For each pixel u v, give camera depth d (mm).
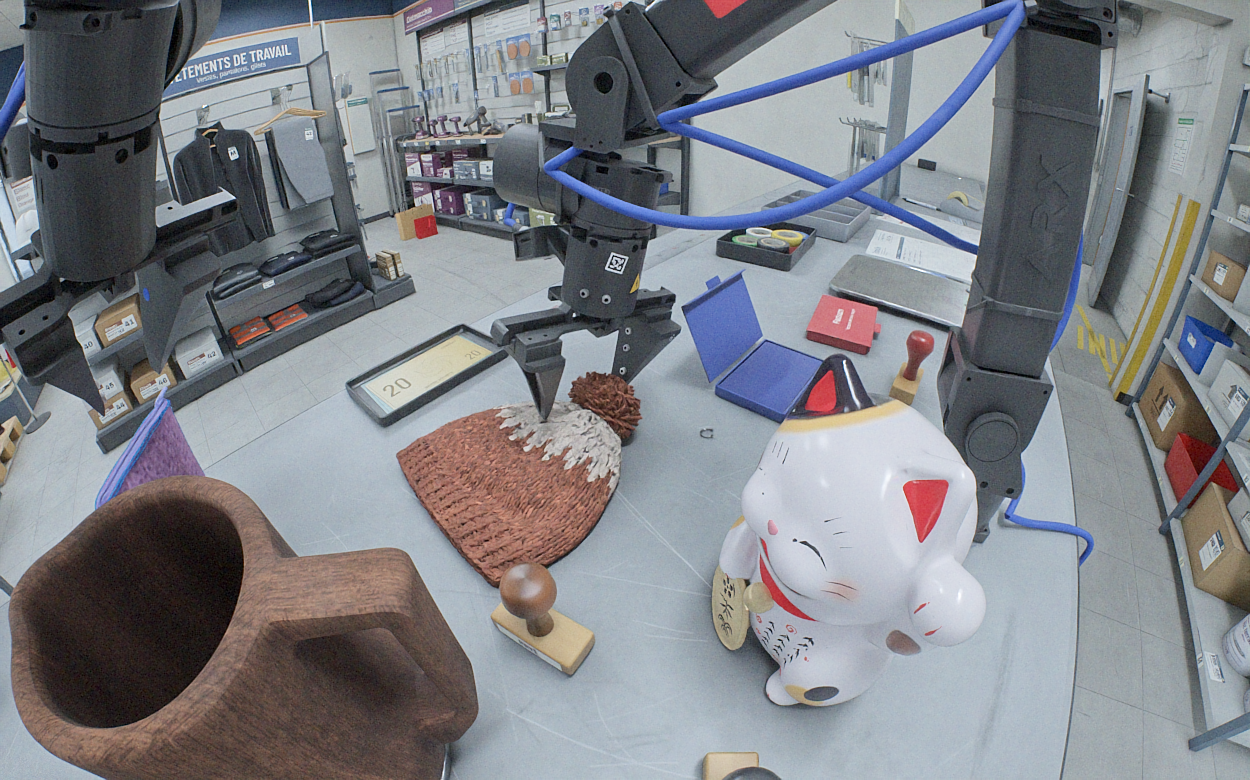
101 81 73
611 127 246
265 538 109
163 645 114
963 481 121
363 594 99
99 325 1462
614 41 223
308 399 2006
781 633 196
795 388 433
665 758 186
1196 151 997
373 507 332
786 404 413
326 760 95
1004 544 267
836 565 146
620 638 247
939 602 119
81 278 105
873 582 138
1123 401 1667
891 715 187
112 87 78
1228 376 811
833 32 1976
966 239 919
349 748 105
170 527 119
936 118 144
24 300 89
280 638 90
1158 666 625
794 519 163
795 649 191
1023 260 183
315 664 104
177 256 164
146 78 90
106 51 68
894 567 134
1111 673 687
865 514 141
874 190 1324
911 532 135
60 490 1303
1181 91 1408
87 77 68
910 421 161
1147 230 2069
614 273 309
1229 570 589
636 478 359
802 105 2298
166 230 159
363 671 130
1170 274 1275
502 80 3579
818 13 1967
